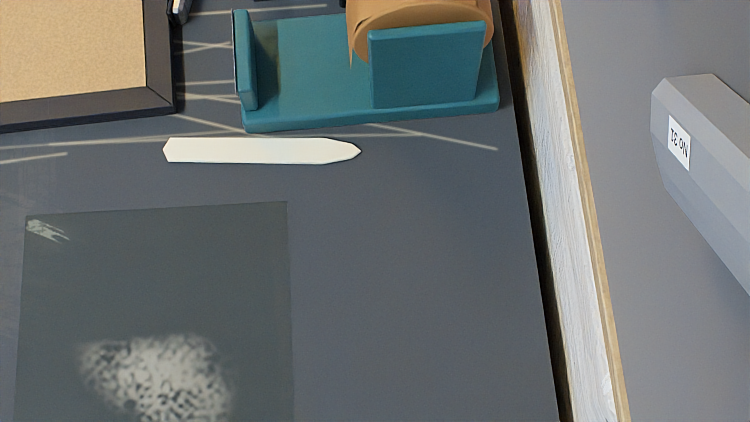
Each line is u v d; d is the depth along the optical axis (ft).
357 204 2.545
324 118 2.555
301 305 2.463
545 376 2.399
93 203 2.557
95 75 2.622
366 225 2.527
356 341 2.433
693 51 1.165
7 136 2.620
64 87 2.612
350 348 2.427
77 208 2.553
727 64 1.064
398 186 2.559
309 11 2.725
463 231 2.518
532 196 2.768
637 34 1.384
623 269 1.573
